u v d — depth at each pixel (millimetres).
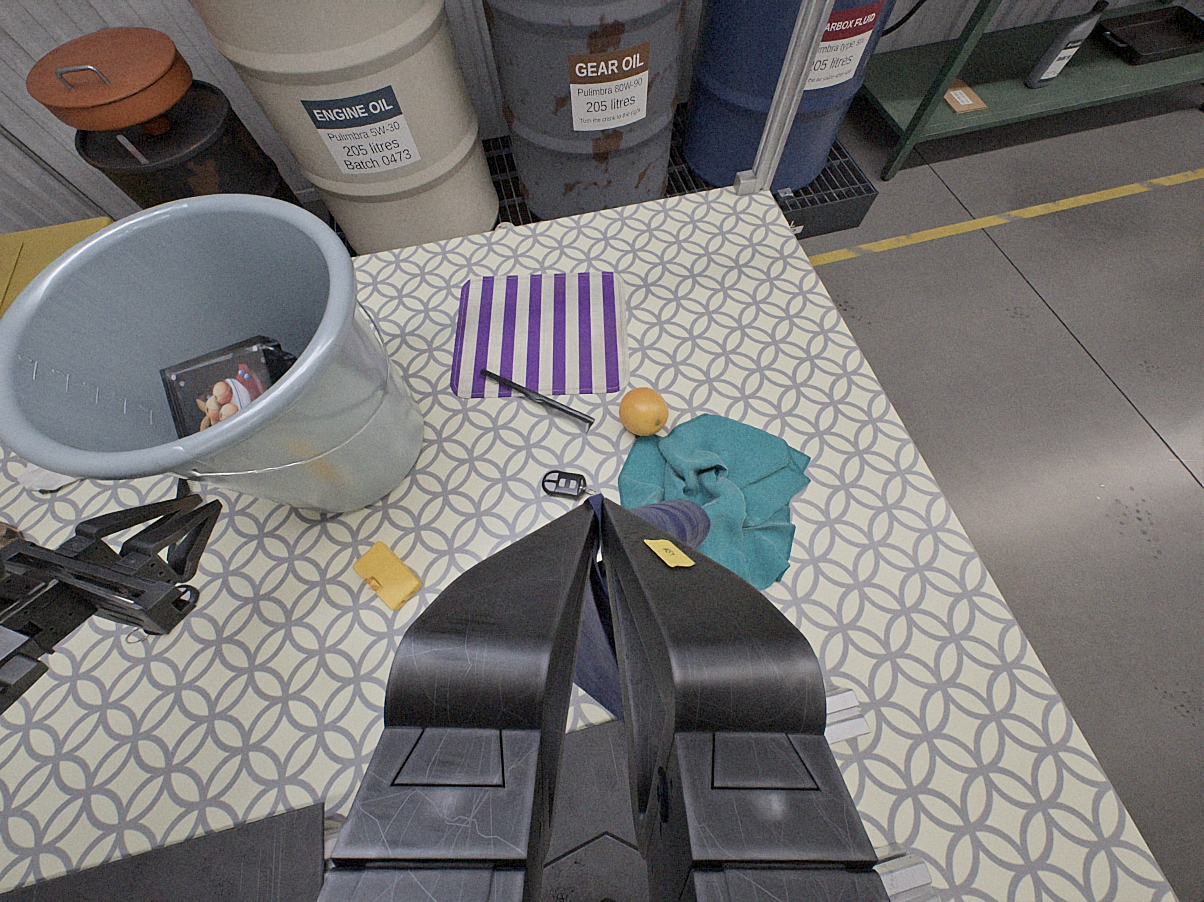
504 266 732
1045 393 1470
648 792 79
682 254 734
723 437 589
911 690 478
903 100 1814
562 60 1128
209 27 991
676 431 594
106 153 1160
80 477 312
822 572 528
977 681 480
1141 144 1944
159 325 454
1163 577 1235
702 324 677
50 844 441
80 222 1220
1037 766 449
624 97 1218
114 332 422
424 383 645
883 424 604
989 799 440
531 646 56
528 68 1175
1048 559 1260
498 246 750
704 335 668
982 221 1782
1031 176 1880
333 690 489
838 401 619
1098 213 1787
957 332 1573
